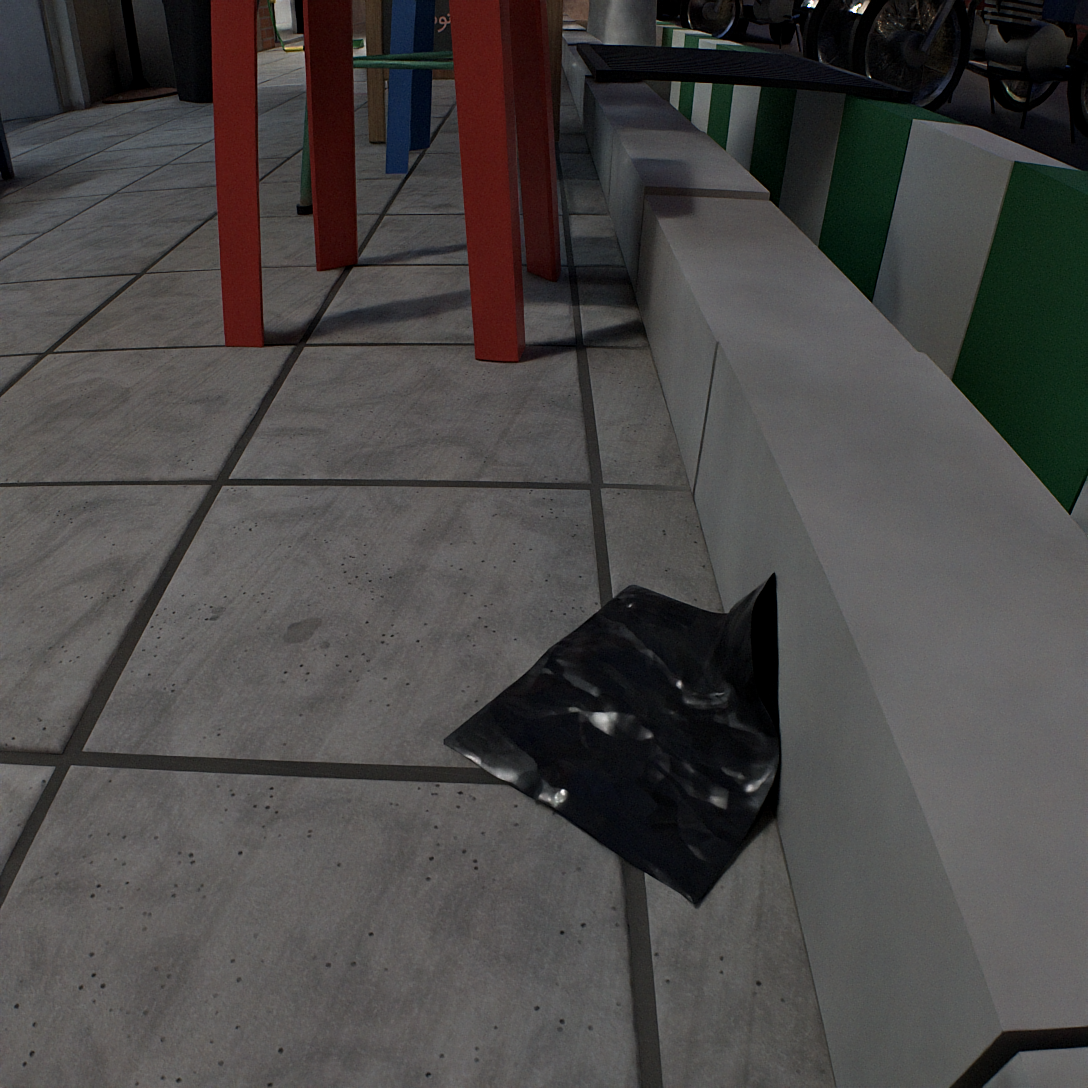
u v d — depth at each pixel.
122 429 0.759
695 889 0.390
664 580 0.573
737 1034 0.339
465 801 0.432
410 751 0.459
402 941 0.372
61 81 2.931
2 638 0.531
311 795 0.435
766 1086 0.321
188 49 2.704
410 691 0.494
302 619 0.545
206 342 0.922
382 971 0.361
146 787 0.439
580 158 1.757
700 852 0.405
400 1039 0.338
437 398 0.795
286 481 0.682
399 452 0.714
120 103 3.071
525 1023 0.343
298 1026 0.341
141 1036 0.336
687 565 0.586
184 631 0.537
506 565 0.589
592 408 0.782
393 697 0.491
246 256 0.844
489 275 0.811
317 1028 0.341
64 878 0.395
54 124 2.705
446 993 0.353
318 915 0.382
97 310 1.034
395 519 0.635
